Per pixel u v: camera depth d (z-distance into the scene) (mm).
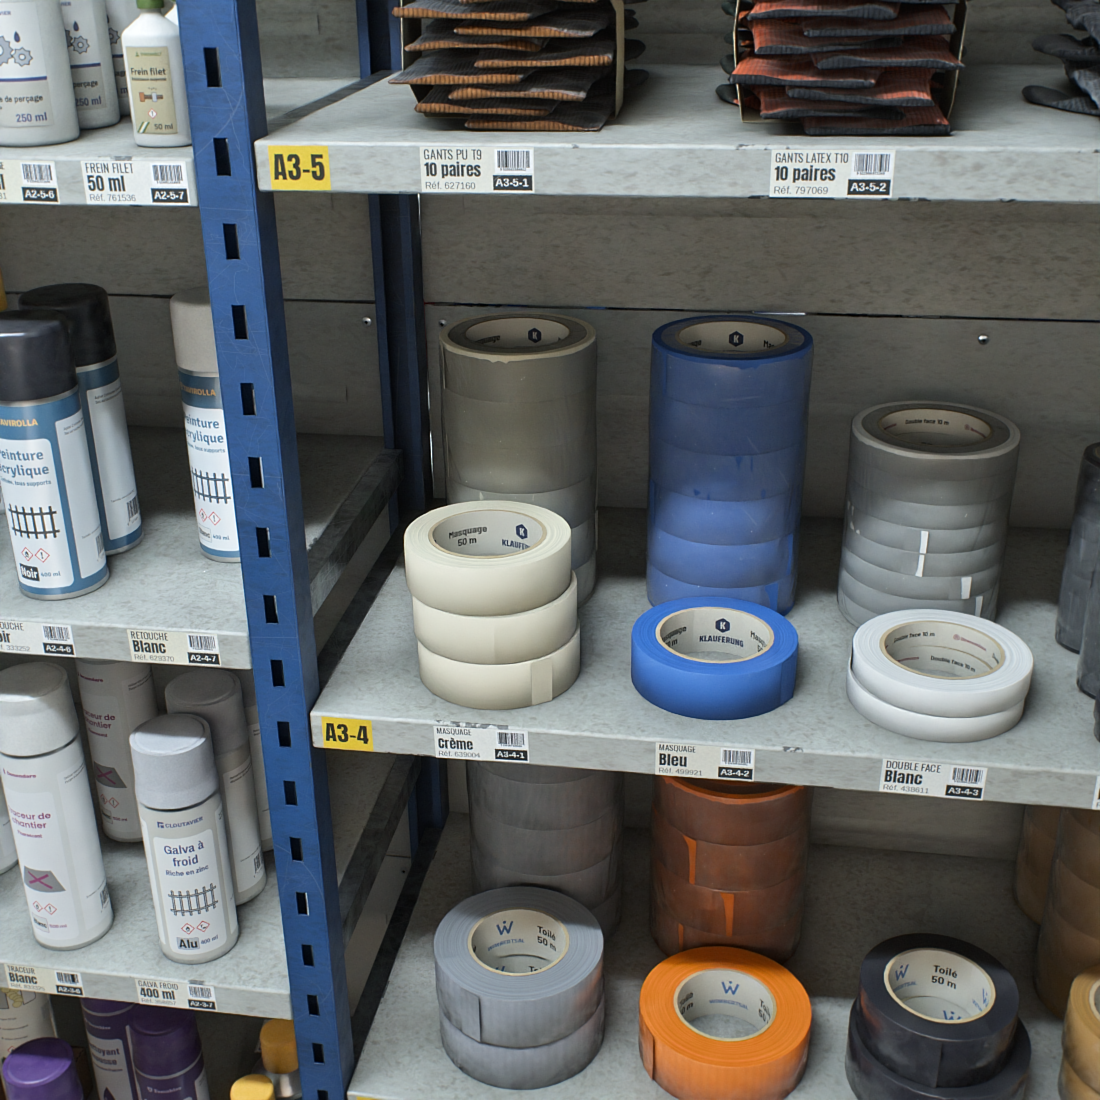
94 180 850
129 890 1224
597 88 914
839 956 1277
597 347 1248
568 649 998
